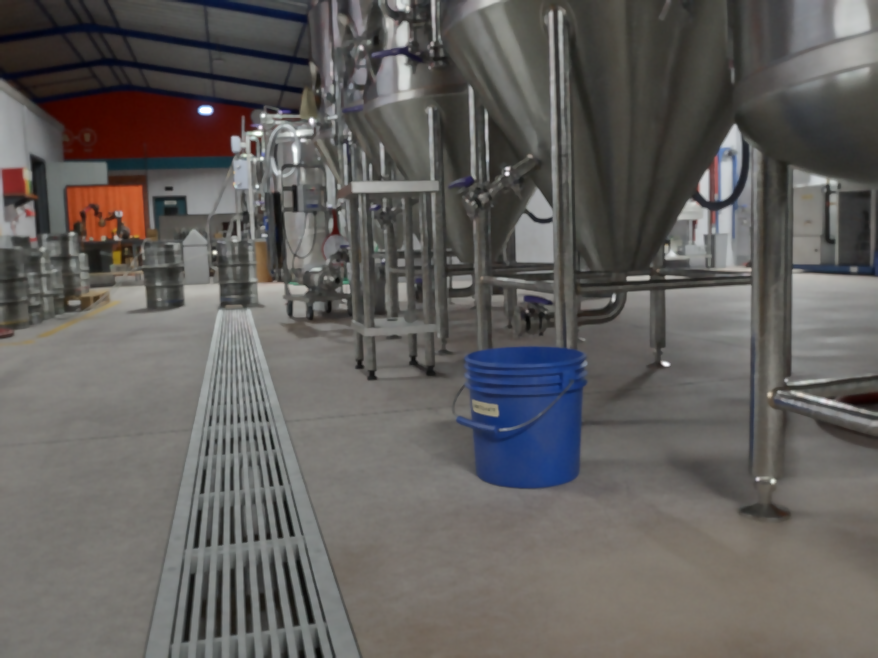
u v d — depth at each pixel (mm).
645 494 1509
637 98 2064
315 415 2335
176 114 21330
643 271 2895
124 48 16626
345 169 5982
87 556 1288
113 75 19283
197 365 3442
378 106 3544
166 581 1183
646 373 2832
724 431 1961
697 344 3519
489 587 1129
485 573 1178
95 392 2850
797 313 4664
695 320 4490
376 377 2911
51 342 4585
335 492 1596
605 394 2485
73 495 1624
